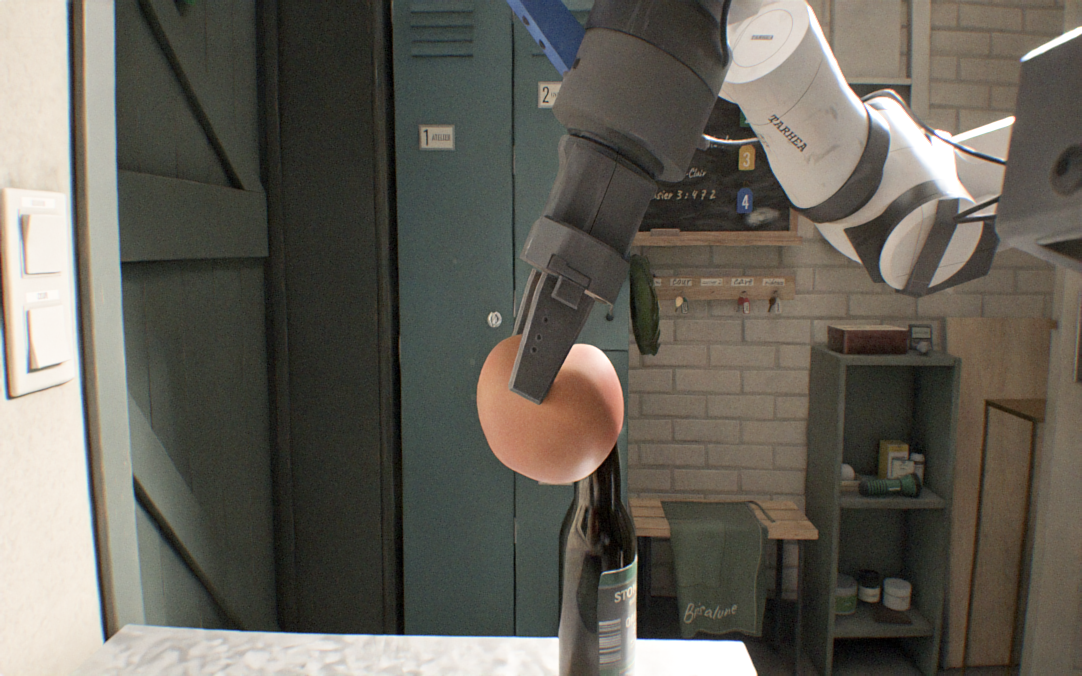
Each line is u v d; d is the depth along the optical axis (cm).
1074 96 9.1
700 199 230.4
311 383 174.7
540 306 38.0
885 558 239.0
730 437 239.2
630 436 240.2
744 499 241.2
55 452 62.9
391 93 186.6
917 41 221.1
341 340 173.5
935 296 232.7
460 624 189.4
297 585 179.9
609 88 38.6
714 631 213.8
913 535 232.0
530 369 38.3
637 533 212.1
